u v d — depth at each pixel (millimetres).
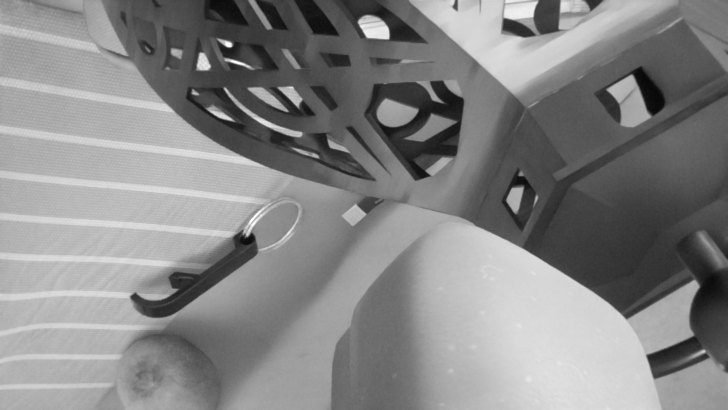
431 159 622
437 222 684
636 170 166
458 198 188
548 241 171
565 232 170
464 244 94
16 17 441
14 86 465
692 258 178
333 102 259
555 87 173
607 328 95
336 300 695
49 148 499
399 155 189
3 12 437
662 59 172
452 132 250
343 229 645
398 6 171
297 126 193
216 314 648
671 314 665
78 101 486
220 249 604
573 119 170
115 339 619
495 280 91
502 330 86
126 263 578
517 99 173
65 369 618
